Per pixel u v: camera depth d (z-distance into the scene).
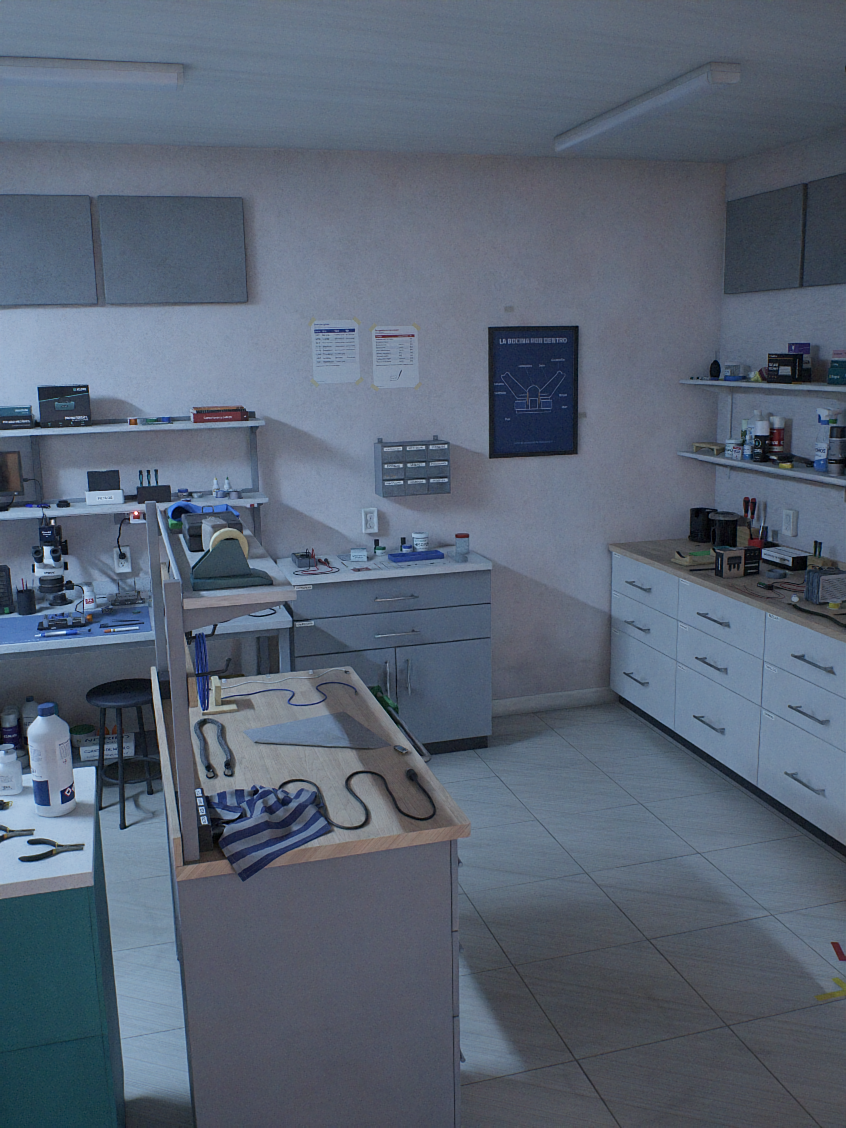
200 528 2.322
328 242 4.621
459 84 3.456
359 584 4.494
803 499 4.703
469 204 4.764
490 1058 2.734
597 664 5.402
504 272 4.870
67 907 1.968
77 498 4.456
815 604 3.967
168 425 4.307
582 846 3.892
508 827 4.062
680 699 4.724
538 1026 2.860
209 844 2.035
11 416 4.207
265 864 2.006
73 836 2.110
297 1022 2.123
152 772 4.664
